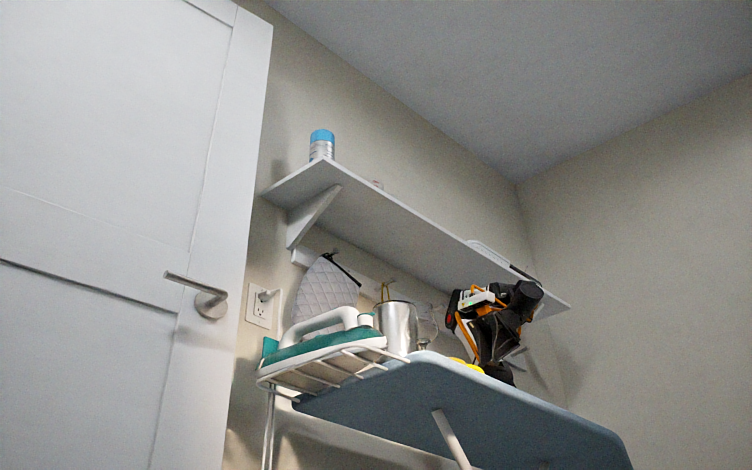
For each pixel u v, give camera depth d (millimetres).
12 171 1177
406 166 2482
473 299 1575
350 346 1212
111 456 1020
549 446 1670
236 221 1444
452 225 2507
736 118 2583
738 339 2172
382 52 2531
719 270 2327
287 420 1477
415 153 2590
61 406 1013
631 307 2473
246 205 1490
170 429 1095
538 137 2921
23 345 1027
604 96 2733
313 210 1764
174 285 1253
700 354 2227
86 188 1256
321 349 1291
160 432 1081
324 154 1853
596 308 2566
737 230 2357
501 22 2431
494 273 2127
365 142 2352
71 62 1404
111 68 1468
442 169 2690
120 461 1024
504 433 1587
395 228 1921
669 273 2443
